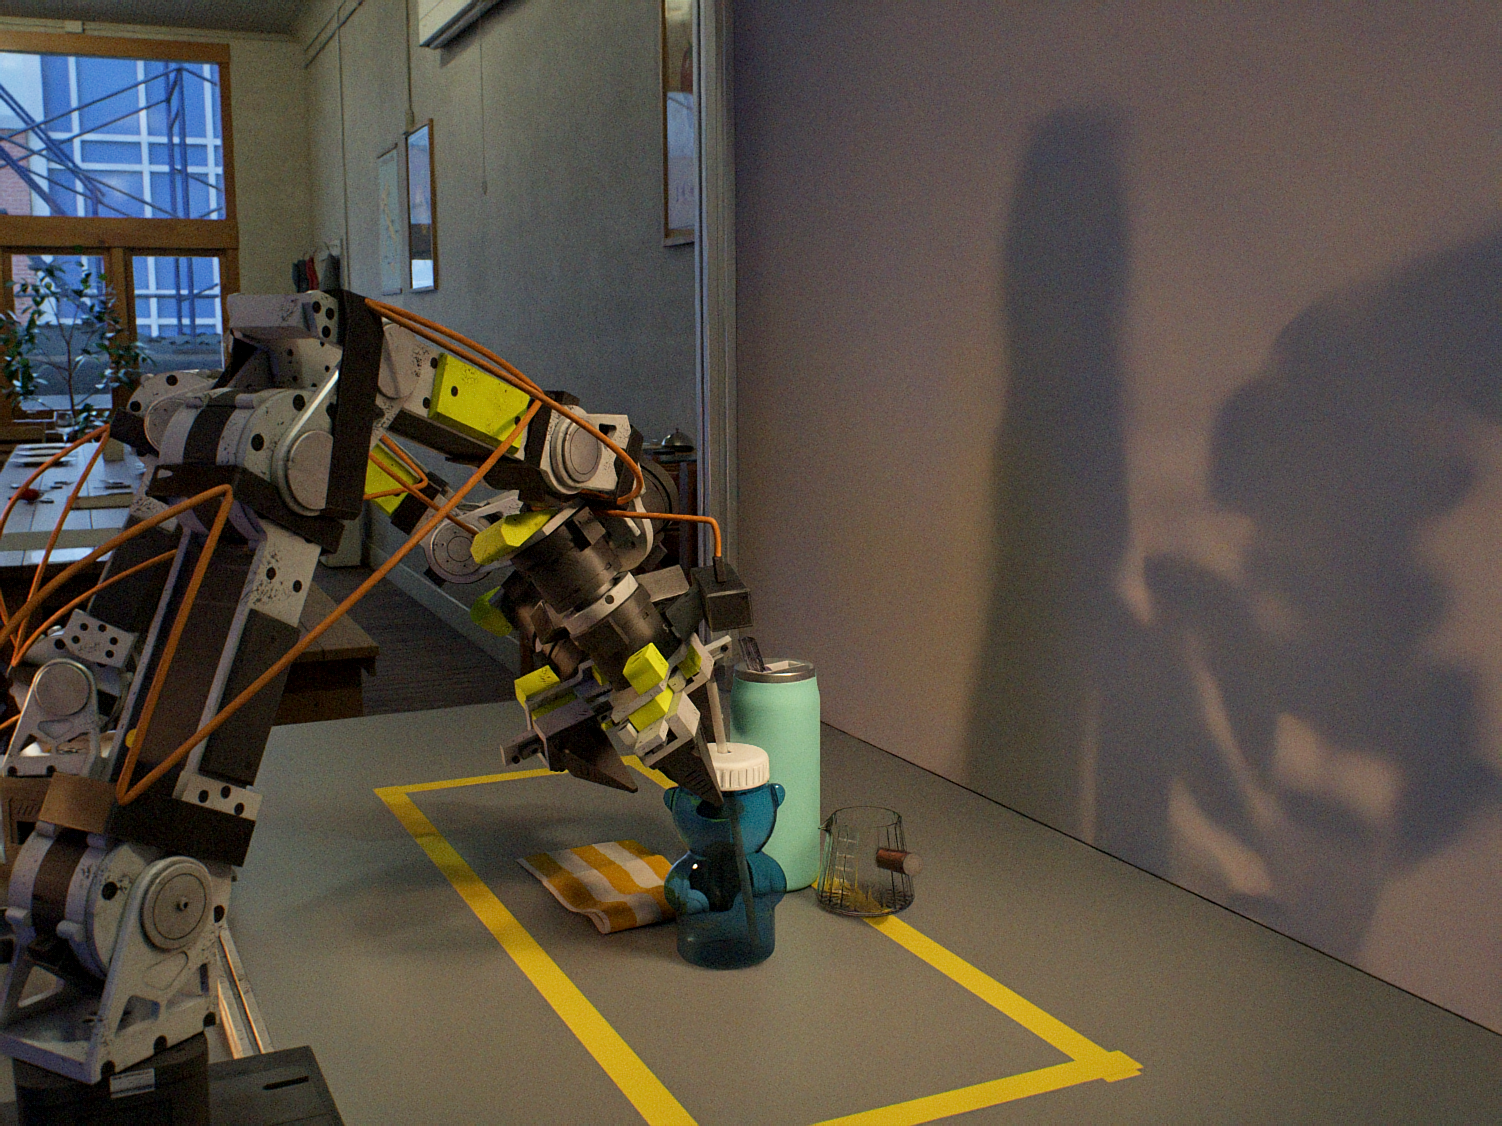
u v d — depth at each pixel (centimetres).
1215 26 115.5
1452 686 100.1
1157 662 126.3
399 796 151.9
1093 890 124.9
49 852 74.1
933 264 152.8
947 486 153.1
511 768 161.8
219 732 76.8
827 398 174.4
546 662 122.2
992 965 110.1
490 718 183.3
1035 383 138.8
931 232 152.7
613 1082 93.0
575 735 115.9
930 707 158.7
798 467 182.0
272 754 167.8
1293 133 109.3
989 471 146.3
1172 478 123.2
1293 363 110.7
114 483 575.1
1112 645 131.4
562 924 118.4
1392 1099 90.2
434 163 682.9
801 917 119.5
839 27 166.5
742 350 193.8
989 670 148.5
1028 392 139.9
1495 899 98.1
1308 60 107.6
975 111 144.5
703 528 198.9
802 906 121.8
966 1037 98.7
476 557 104.0
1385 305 103.0
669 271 424.4
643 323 446.2
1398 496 103.0
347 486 82.7
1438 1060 95.0
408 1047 97.8
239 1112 82.2
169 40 980.6
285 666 75.7
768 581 191.3
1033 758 142.9
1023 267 139.3
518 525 103.1
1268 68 111.0
